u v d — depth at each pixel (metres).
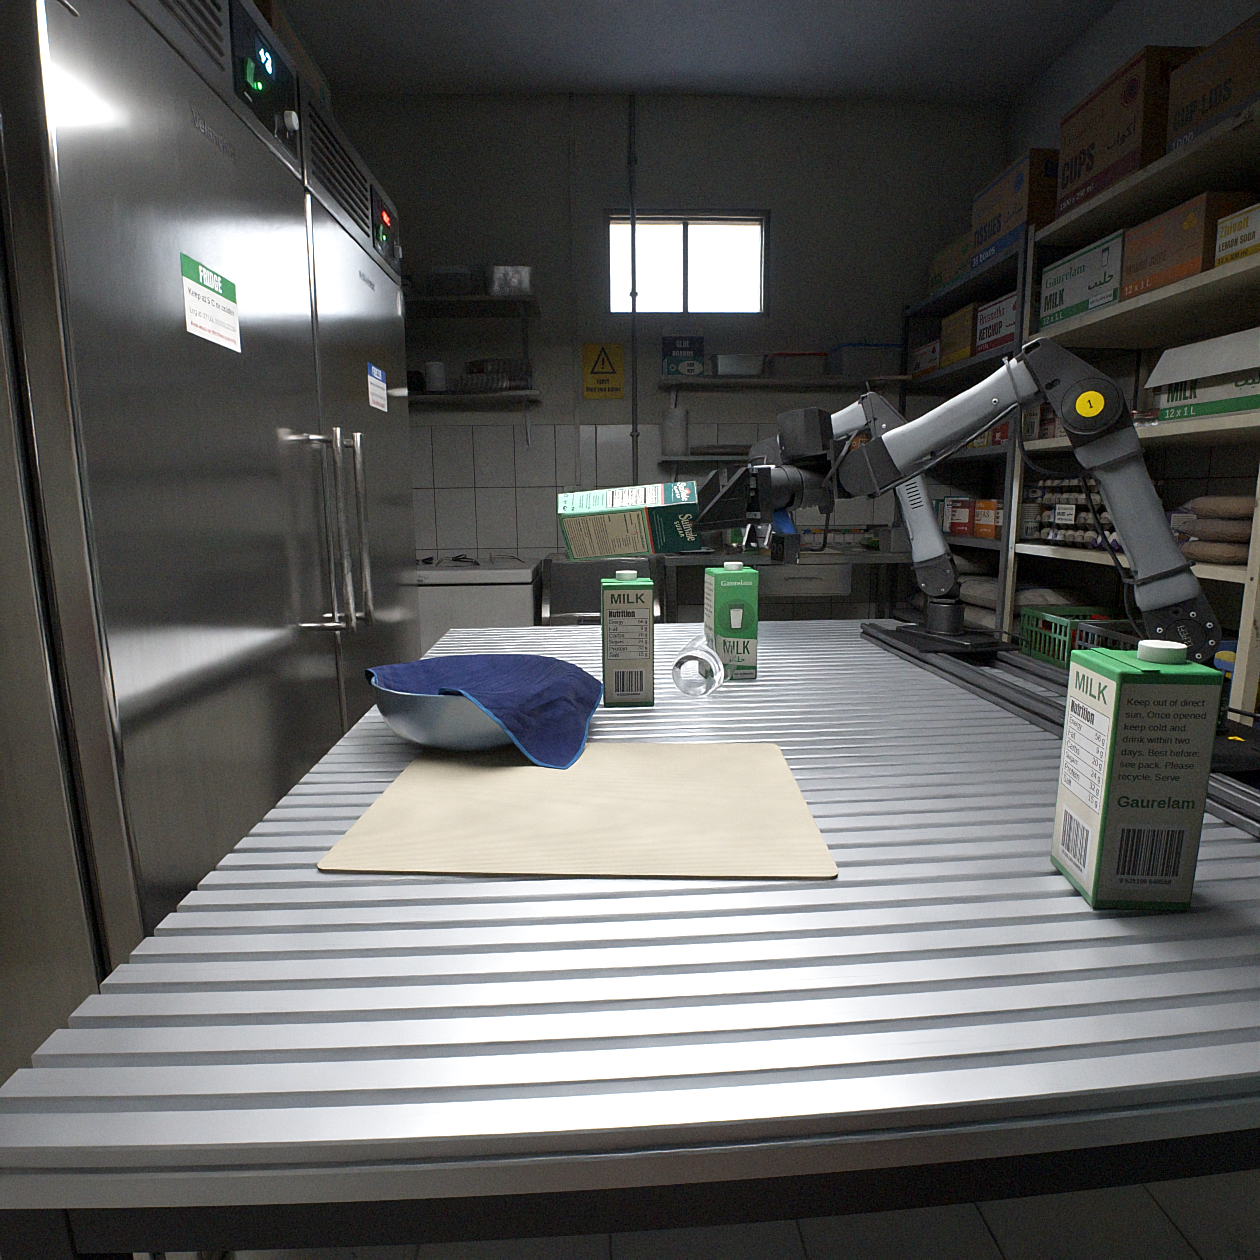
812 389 3.586
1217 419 1.721
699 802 0.710
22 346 0.728
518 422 3.556
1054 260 2.632
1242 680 1.662
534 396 3.300
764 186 3.419
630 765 0.811
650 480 3.629
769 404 3.590
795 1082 0.380
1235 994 0.427
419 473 3.577
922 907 0.528
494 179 3.365
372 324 1.763
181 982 0.449
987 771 0.794
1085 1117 0.356
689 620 3.755
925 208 3.463
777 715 1.002
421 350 3.481
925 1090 0.362
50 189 0.703
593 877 0.576
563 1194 0.354
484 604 2.998
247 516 1.117
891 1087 0.365
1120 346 2.506
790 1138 0.350
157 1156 0.331
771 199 3.430
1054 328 2.348
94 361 0.767
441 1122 0.347
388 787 0.753
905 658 1.327
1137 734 0.493
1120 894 0.514
